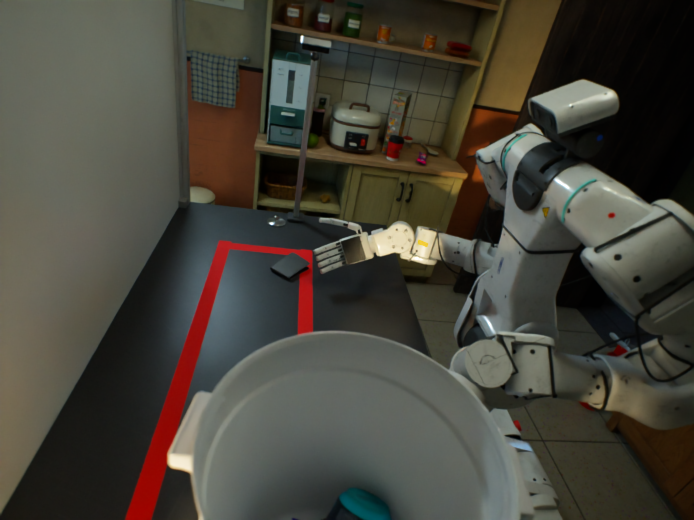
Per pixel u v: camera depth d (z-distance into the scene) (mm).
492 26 2212
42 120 655
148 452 769
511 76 2592
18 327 647
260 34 2353
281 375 552
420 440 578
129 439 783
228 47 2374
